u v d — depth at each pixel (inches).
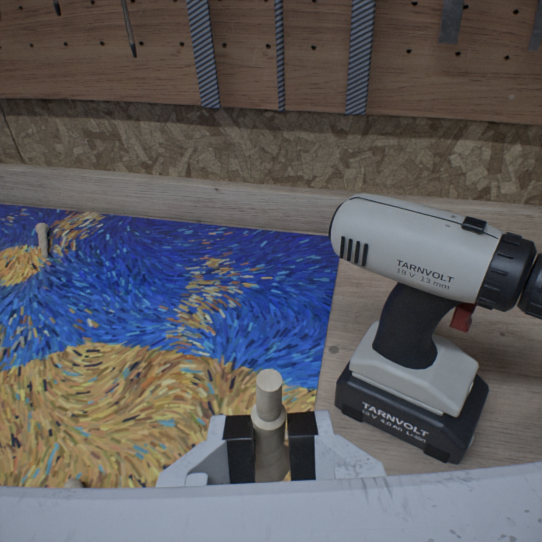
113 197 29.42
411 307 14.70
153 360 21.36
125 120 26.28
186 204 28.60
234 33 20.81
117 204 29.76
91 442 18.49
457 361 16.88
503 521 3.93
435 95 20.88
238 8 20.04
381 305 23.47
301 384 20.11
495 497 4.24
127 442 18.45
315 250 26.72
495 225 25.25
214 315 23.25
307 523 4.11
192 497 4.49
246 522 4.15
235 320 22.95
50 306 24.15
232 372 20.70
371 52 18.85
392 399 17.09
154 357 21.48
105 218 29.77
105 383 20.54
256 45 20.97
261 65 21.54
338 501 4.35
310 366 20.78
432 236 12.71
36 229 28.26
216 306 23.71
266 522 4.15
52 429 18.94
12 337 22.67
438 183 25.03
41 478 17.37
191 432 18.67
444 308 14.15
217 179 27.73
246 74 21.97
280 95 20.73
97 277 25.67
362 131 23.89
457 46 19.30
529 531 3.77
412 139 23.65
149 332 22.60
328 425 6.16
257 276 25.26
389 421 17.64
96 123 26.80
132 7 20.84
